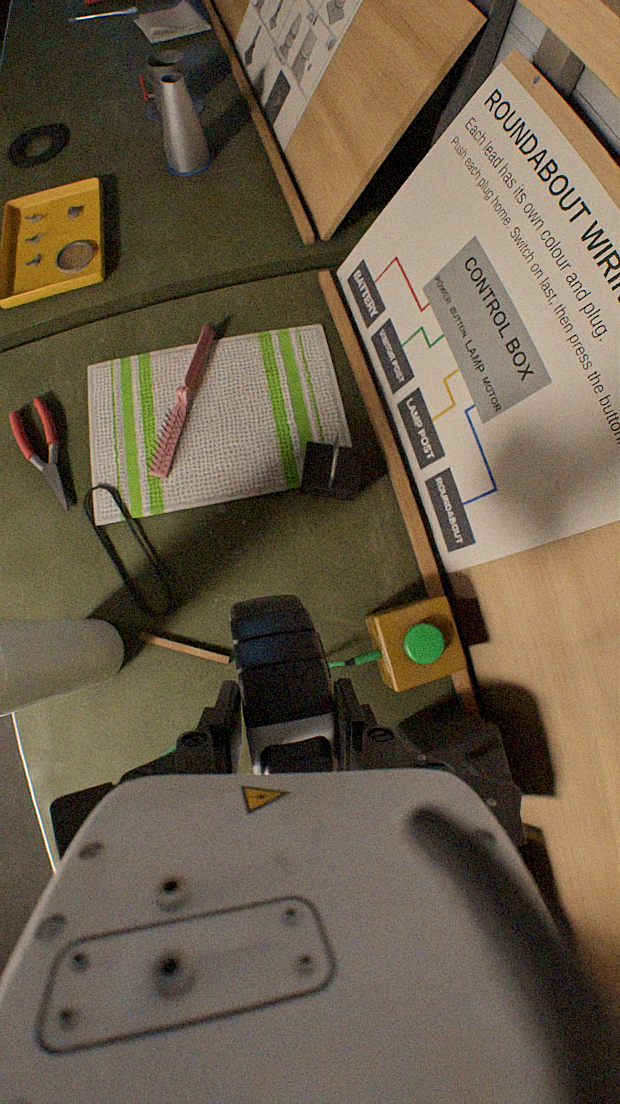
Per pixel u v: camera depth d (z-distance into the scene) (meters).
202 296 0.510
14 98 0.601
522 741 0.384
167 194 0.547
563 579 0.334
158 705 0.416
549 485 0.333
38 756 0.399
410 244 0.407
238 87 0.611
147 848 0.073
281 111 0.549
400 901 0.060
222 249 0.527
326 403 0.483
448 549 0.438
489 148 0.308
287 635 0.173
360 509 0.464
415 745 0.349
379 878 0.066
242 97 0.604
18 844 1.104
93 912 0.057
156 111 0.587
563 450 0.318
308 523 0.459
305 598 0.443
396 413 0.471
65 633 0.321
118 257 0.521
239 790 0.095
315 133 0.496
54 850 0.380
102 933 0.053
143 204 0.542
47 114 0.589
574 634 0.330
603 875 0.312
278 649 0.167
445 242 0.371
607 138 0.264
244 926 0.055
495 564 0.392
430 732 0.367
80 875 0.065
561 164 0.264
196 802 0.089
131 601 0.435
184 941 0.052
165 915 0.057
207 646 0.430
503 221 0.317
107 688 0.417
